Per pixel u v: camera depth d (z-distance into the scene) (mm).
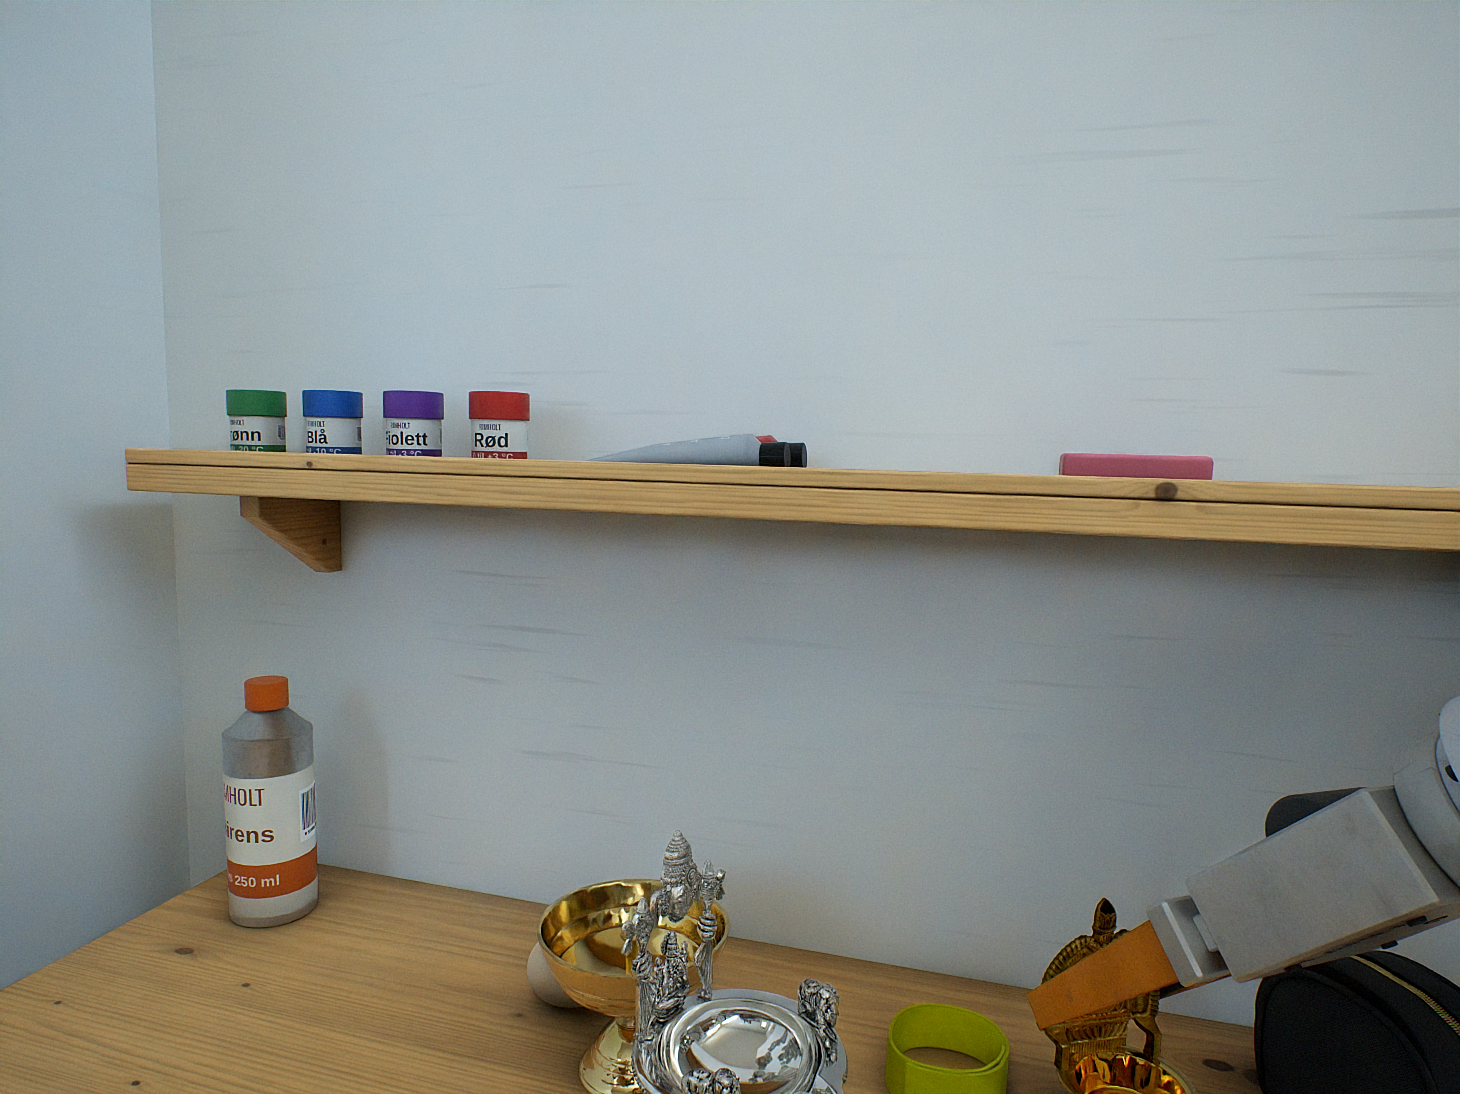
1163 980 379
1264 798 530
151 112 691
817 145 561
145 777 719
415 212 642
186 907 650
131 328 686
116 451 680
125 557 692
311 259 669
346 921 637
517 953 602
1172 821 545
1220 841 539
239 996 548
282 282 679
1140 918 556
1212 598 526
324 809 719
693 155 583
